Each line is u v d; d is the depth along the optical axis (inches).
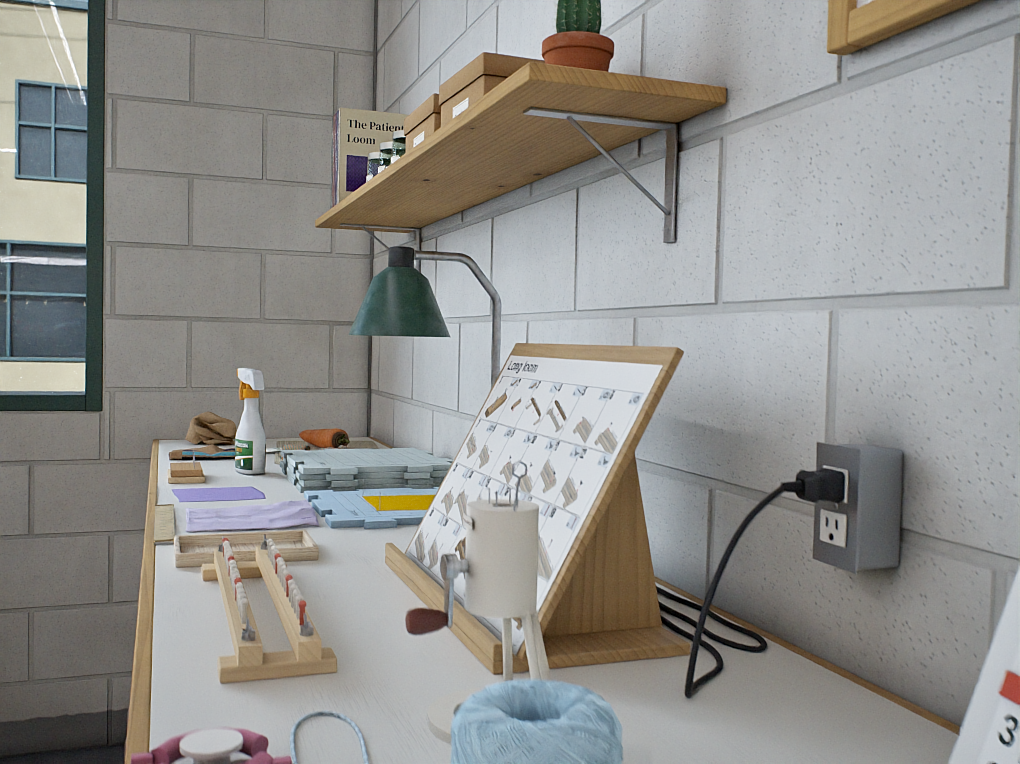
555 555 35.38
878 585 33.62
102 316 105.27
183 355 108.26
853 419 34.92
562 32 45.11
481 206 75.89
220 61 108.21
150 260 106.61
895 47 33.04
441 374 86.32
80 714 106.25
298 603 34.59
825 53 36.56
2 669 103.41
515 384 48.31
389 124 89.40
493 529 28.08
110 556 106.68
